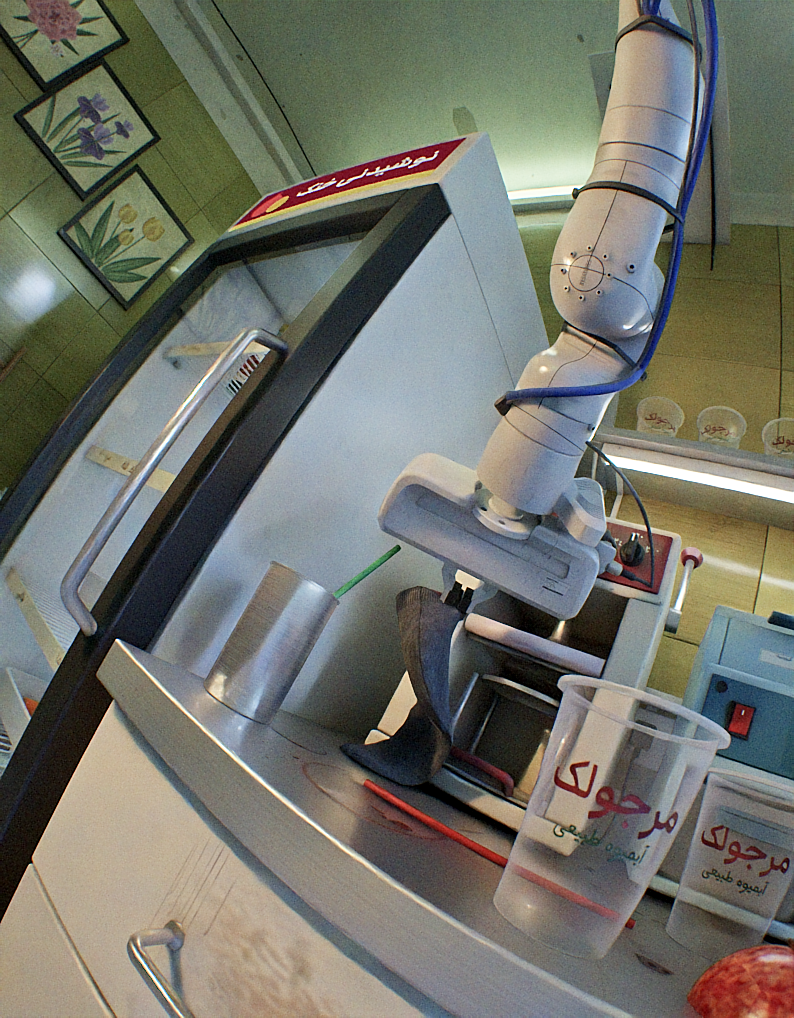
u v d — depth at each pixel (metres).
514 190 1.692
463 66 1.326
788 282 0.961
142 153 1.511
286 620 0.372
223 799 0.225
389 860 0.196
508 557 0.403
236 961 0.193
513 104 1.378
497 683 0.567
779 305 0.941
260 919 0.203
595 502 0.367
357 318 0.541
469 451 0.822
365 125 1.708
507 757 0.641
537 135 1.443
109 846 0.262
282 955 0.189
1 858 0.301
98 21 1.173
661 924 0.254
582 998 0.121
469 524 0.406
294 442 0.508
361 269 0.529
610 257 0.258
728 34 0.852
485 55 1.259
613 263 0.258
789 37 0.768
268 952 0.191
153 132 1.512
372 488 0.631
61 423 0.752
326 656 0.626
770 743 0.362
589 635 0.650
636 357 0.327
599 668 0.458
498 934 0.156
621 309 0.269
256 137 1.899
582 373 0.317
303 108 1.735
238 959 0.194
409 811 0.307
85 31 1.157
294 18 1.358
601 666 0.457
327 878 0.183
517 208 1.645
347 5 1.256
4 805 0.317
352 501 0.605
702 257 1.134
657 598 0.462
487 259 0.745
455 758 0.622
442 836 0.292
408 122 1.620
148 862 0.245
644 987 0.139
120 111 1.383
